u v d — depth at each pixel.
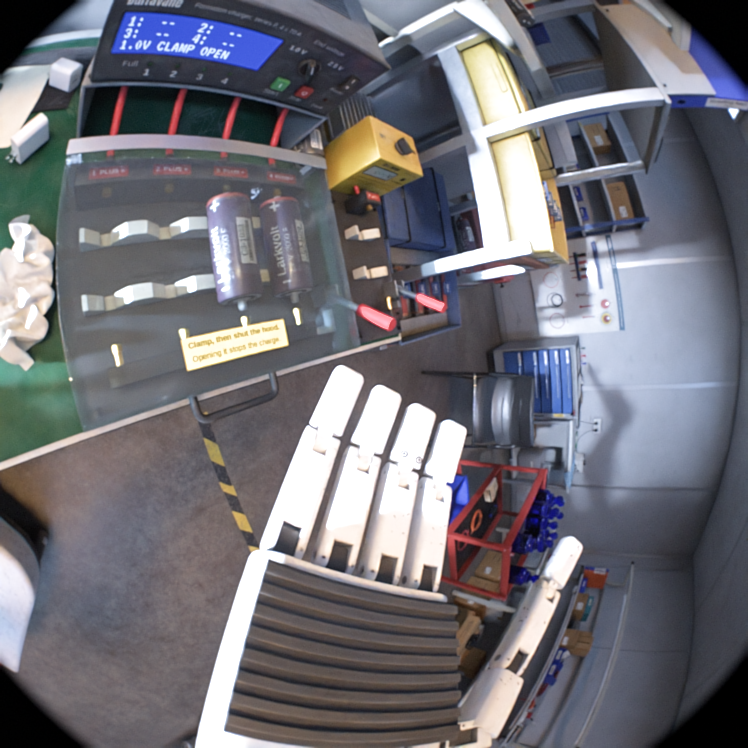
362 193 0.512
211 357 0.274
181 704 0.658
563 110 0.357
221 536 1.070
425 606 0.084
